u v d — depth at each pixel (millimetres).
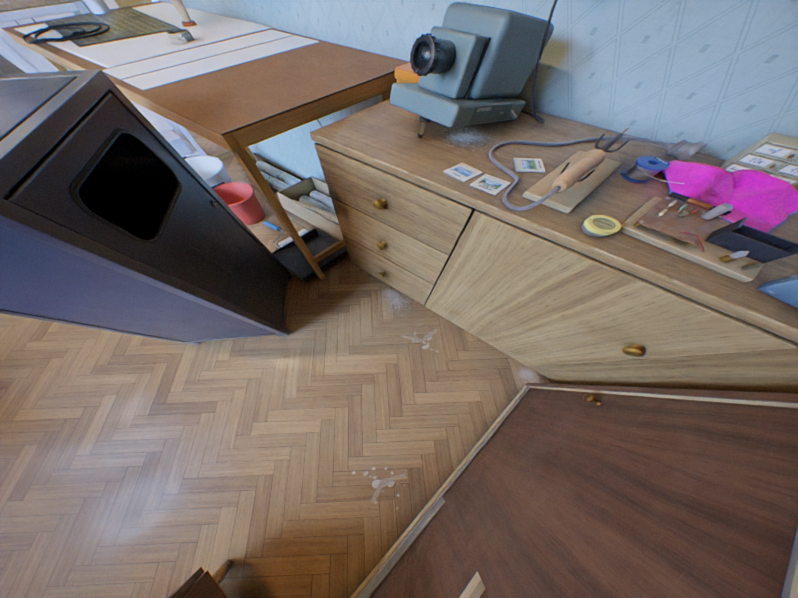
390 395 920
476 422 870
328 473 801
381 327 1060
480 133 497
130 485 791
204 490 782
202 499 771
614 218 369
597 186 392
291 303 1126
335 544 715
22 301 482
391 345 1018
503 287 543
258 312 815
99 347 1030
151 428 874
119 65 610
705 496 291
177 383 951
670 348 402
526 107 565
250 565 695
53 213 314
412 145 478
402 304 1116
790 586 204
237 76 565
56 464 822
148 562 700
